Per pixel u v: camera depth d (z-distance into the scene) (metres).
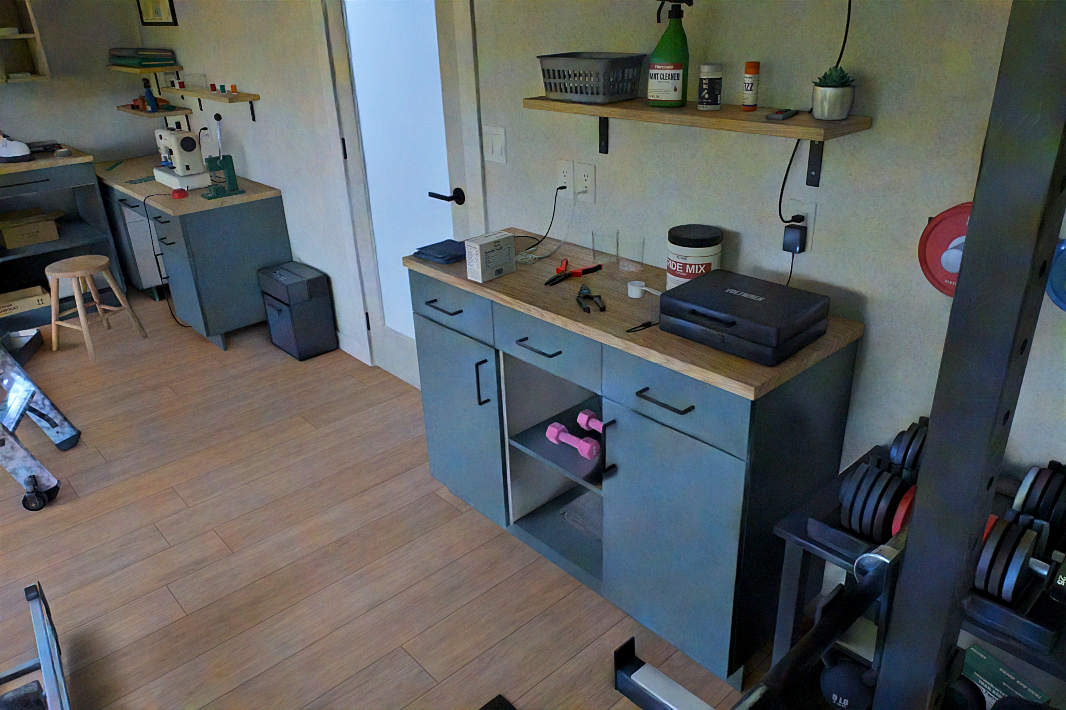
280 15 3.413
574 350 1.919
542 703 1.947
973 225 0.694
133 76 4.849
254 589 2.364
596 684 1.995
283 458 3.040
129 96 4.865
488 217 2.741
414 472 2.919
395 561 2.459
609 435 1.918
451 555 2.477
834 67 1.590
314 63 3.320
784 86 1.769
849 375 1.844
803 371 1.672
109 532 2.647
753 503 1.691
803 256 1.865
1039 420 1.580
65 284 4.408
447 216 2.954
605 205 2.301
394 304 3.473
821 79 1.616
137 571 2.458
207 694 2.008
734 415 1.599
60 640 2.199
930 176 1.593
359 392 3.532
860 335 1.796
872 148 1.664
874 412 1.851
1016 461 1.639
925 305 1.682
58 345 4.089
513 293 2.057
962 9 1.459
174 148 3.891
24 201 4.642
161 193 3.970
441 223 2.999
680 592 1.900
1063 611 1.316
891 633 0.894
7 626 2.256
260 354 3.954
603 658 2.072
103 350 4.070
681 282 1.962
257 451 3.095
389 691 1.997
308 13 3.231
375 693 1.993
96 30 4.648
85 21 4.598
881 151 1.651
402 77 2.896
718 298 1.717
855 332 1.773
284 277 3.775
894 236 1.686
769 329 1.574
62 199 4.772
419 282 2.370
